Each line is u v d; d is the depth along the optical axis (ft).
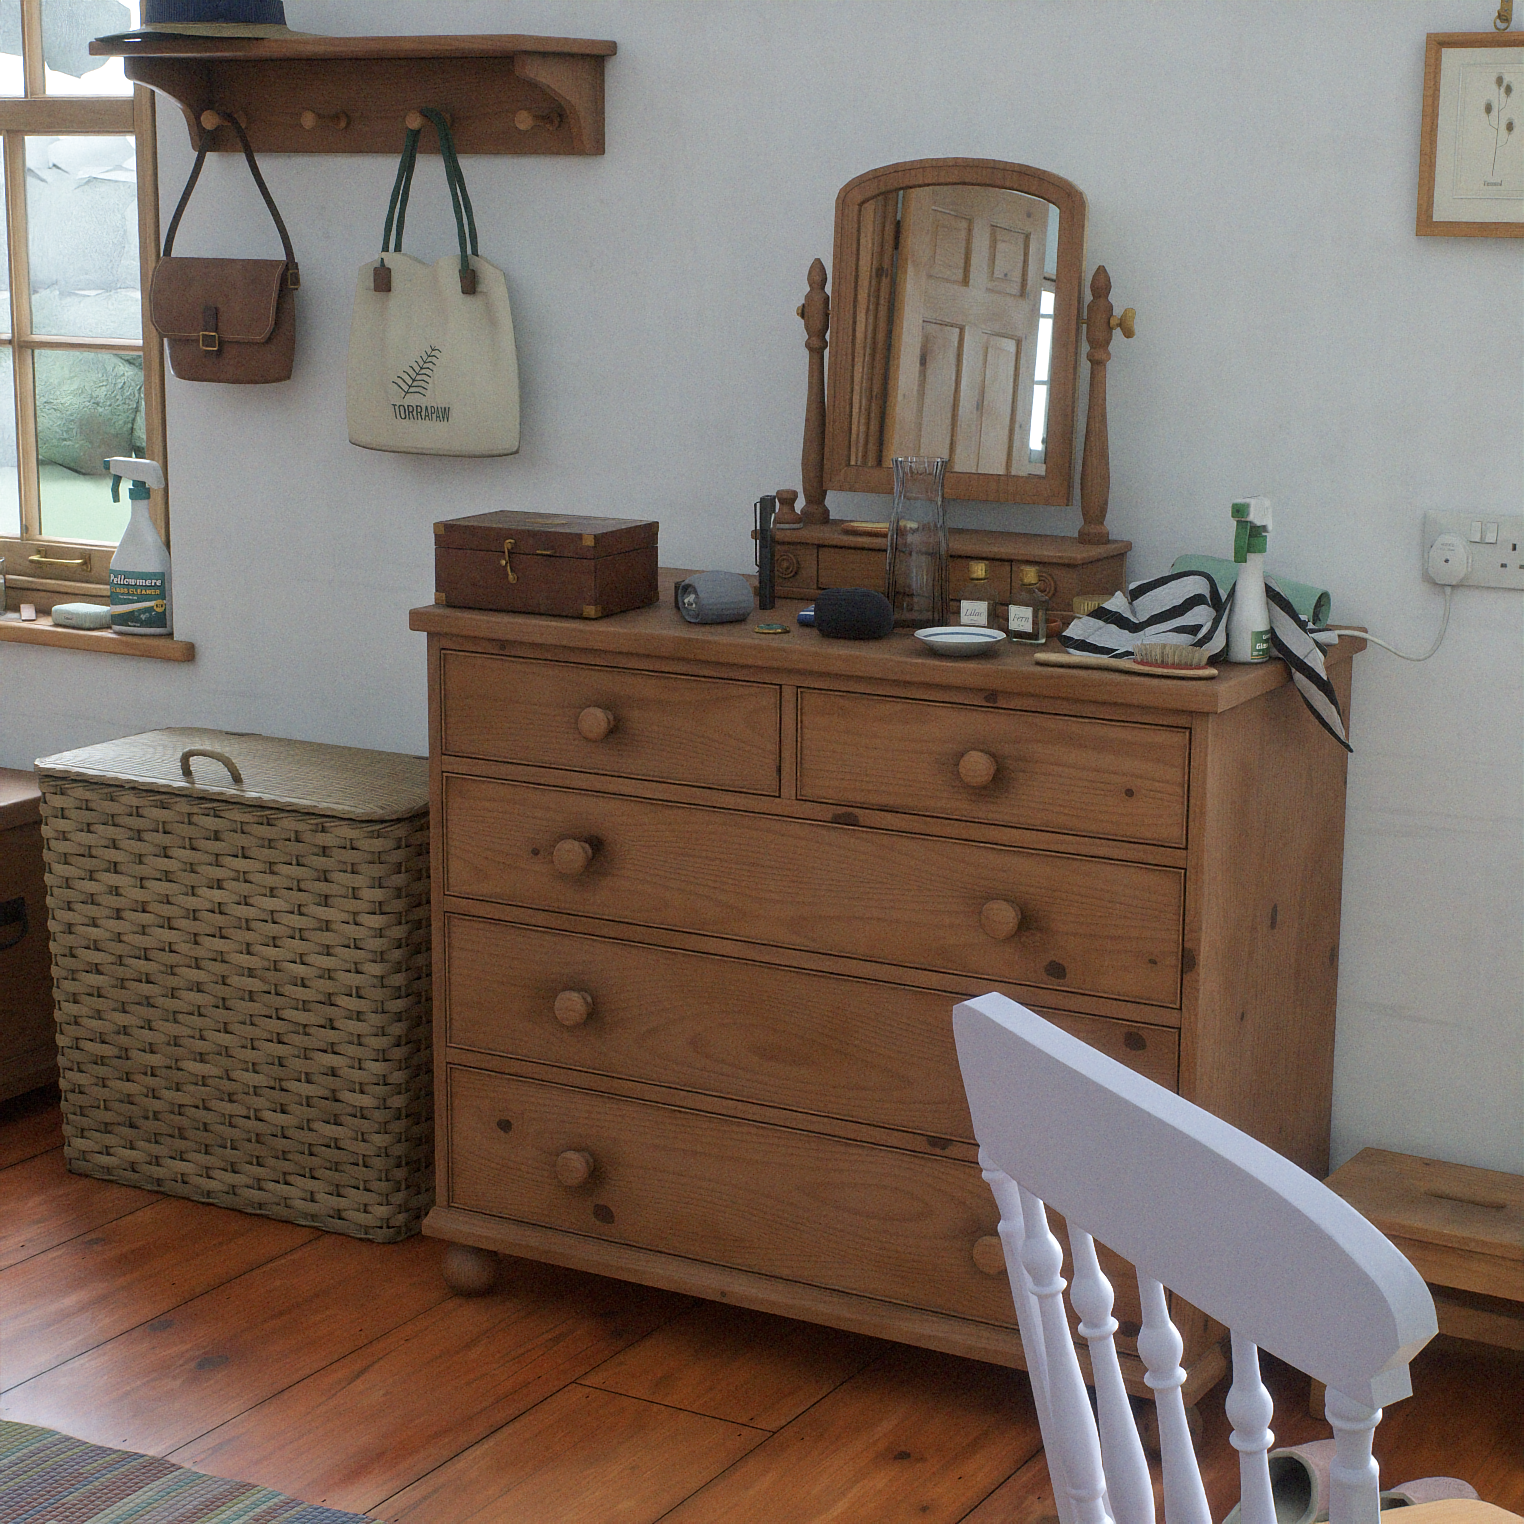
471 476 13.726
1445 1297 11.938
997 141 12.128
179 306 13.993
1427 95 11.139
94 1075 13.787
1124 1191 5.835
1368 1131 12.059
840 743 11.095
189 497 14.594
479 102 13.274
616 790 11.631
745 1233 11.693
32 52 15.342
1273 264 11.634
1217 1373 11.001
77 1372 11.720
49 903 13.726
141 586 14.830
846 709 11.057
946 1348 11.260
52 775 13.746
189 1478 10.769
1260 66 11.524
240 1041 13.303
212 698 14.742
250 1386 11.601
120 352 15.174
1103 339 11.704
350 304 13.903
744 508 13.024
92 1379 11.655
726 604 11.560
